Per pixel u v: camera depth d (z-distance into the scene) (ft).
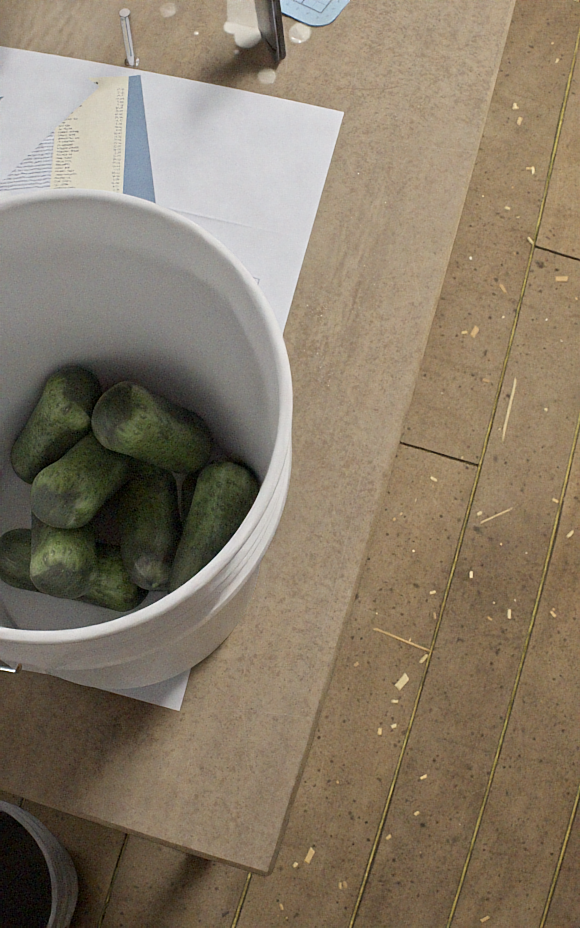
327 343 3.851
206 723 3.497
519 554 6.207
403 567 6.189
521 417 6.430
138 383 3.578
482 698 5.986
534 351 6.544
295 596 3.610
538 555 6.205
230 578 2.598
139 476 3.506
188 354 3.247
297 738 3.484
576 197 6.834
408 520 6.263
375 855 5.756
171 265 2.822
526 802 5.826
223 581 2.593
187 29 4.224
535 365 6.520
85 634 2.358
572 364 6.522
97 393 3.348
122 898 5.688
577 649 6.057
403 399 3.795
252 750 3.473
